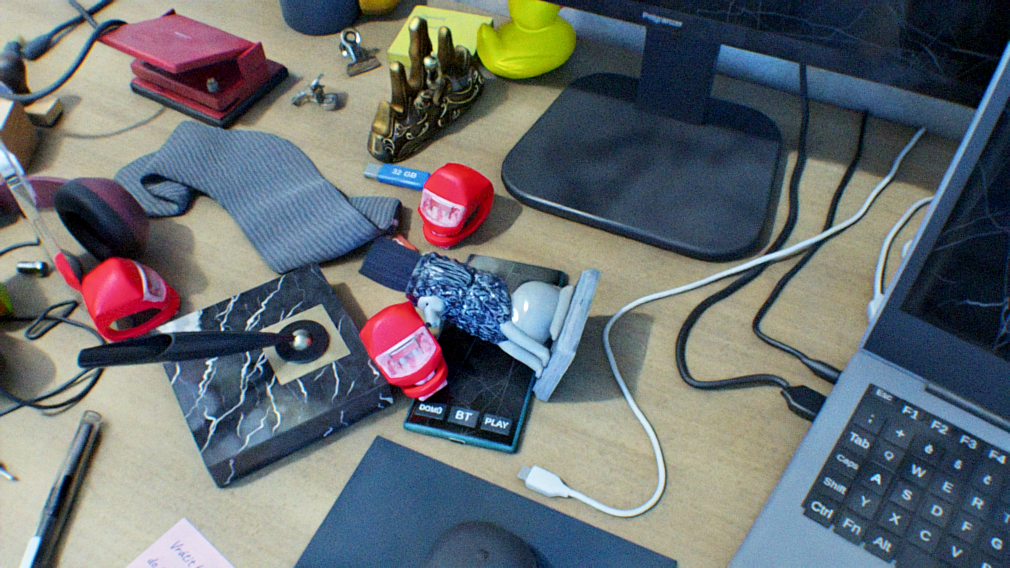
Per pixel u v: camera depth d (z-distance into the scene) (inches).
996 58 20.92
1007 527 20.18
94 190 24.89
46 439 23.15
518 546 19.90
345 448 22.76
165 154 28.47
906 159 28.91
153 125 30.91
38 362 24.70
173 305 25.32
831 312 25.10
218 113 30.41
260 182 28.72
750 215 26.77
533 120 30.61
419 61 28.35
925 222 21.13
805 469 21.36
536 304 22.63
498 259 26.22
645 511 21.48
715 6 23.20
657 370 24.01
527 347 22.46
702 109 28.84
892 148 29.25
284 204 27.49
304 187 28.05
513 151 28.84
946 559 19.78
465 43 32.62
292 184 28.51
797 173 28.35
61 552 21.17
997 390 21.70
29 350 24.97
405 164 29.38
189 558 21.00
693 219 26.73
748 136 28.98
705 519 21.32
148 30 30.06
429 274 22.54
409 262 22.79
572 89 30.73
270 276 26.46
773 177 27.82
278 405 22.31
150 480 22.34
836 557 19.97
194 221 27.96
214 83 29.90
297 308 24.24
